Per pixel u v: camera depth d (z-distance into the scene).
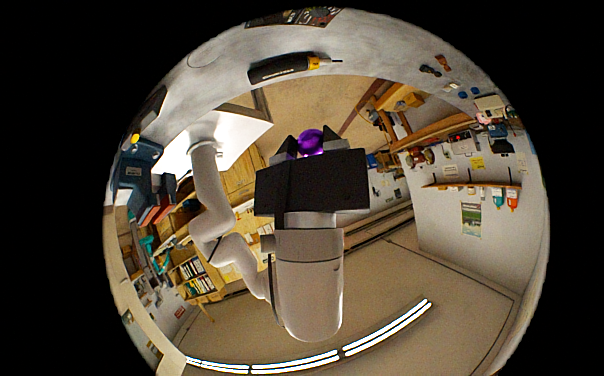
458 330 0.699
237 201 1.272
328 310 0.122
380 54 0.088
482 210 0.904
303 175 0.129
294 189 0.133
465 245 1.301
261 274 0.481
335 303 0.128
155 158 0.090
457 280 1.286
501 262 0.659
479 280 0.997
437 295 1.304
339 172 0.118
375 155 5.515
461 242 1.371
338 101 1.258
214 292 1.678
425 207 1.937
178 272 1.684
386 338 1.097
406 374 0.613
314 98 1.092
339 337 1.379
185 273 1.511
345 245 4.145
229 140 0.344
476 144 0.494
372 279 2.259
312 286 0.116
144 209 0.088
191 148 0.233
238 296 3.088
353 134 2.648
